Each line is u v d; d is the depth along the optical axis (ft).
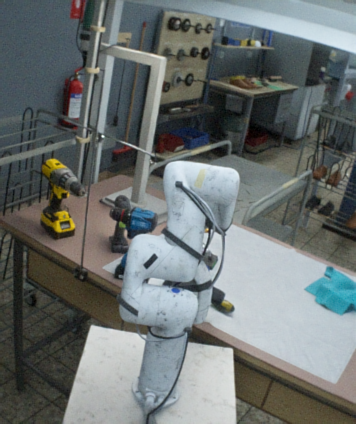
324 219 16.485
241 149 19.567
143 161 7.021
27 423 7.210
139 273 3.773
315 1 4.899
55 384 7.138
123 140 16.800
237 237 7.175
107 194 7.735
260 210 8.445
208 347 4.953
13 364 8.324
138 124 17.169
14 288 6.955
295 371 4.787
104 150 16.147
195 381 4.480
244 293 5.903
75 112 13.520
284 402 5.206
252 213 8.278
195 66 18.151
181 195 3.798
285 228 10.590
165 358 3.941
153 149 17.141
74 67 13.547
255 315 5.548
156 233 6.888
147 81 16.651
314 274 6.590
